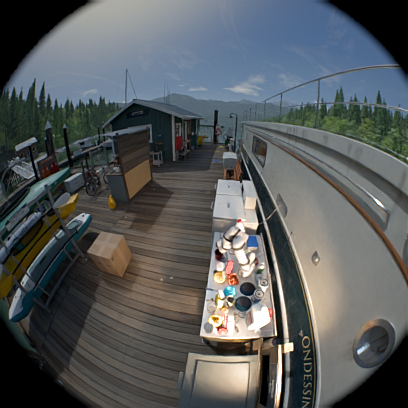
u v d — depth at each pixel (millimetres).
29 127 21915
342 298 582
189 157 8036
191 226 3193
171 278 2100
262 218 2984
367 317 288
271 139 2659
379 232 415
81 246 2346
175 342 1245
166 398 499
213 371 541
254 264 1302
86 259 2108
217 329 842
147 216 3417
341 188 823
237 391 374
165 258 2428
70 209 1809
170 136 6793
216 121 11325
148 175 4911
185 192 4497
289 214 1798
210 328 734
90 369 504
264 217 2962
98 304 1458
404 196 243
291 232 1624
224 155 6145
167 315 1569
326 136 911
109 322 1275
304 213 1408
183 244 2740
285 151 1986
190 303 1763
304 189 1438
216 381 465
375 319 219
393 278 228
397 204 296
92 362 624
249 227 1923
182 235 2946
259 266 1223
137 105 5908
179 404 265
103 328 1162
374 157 432
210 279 1245
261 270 1225
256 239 1598
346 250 696
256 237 1722
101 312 1365
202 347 1213
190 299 1818
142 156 4251
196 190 4621
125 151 3329
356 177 650
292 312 1167
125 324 1326
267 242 2577
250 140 5137
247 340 1085
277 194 2316
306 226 1336
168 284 2002
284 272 1659
